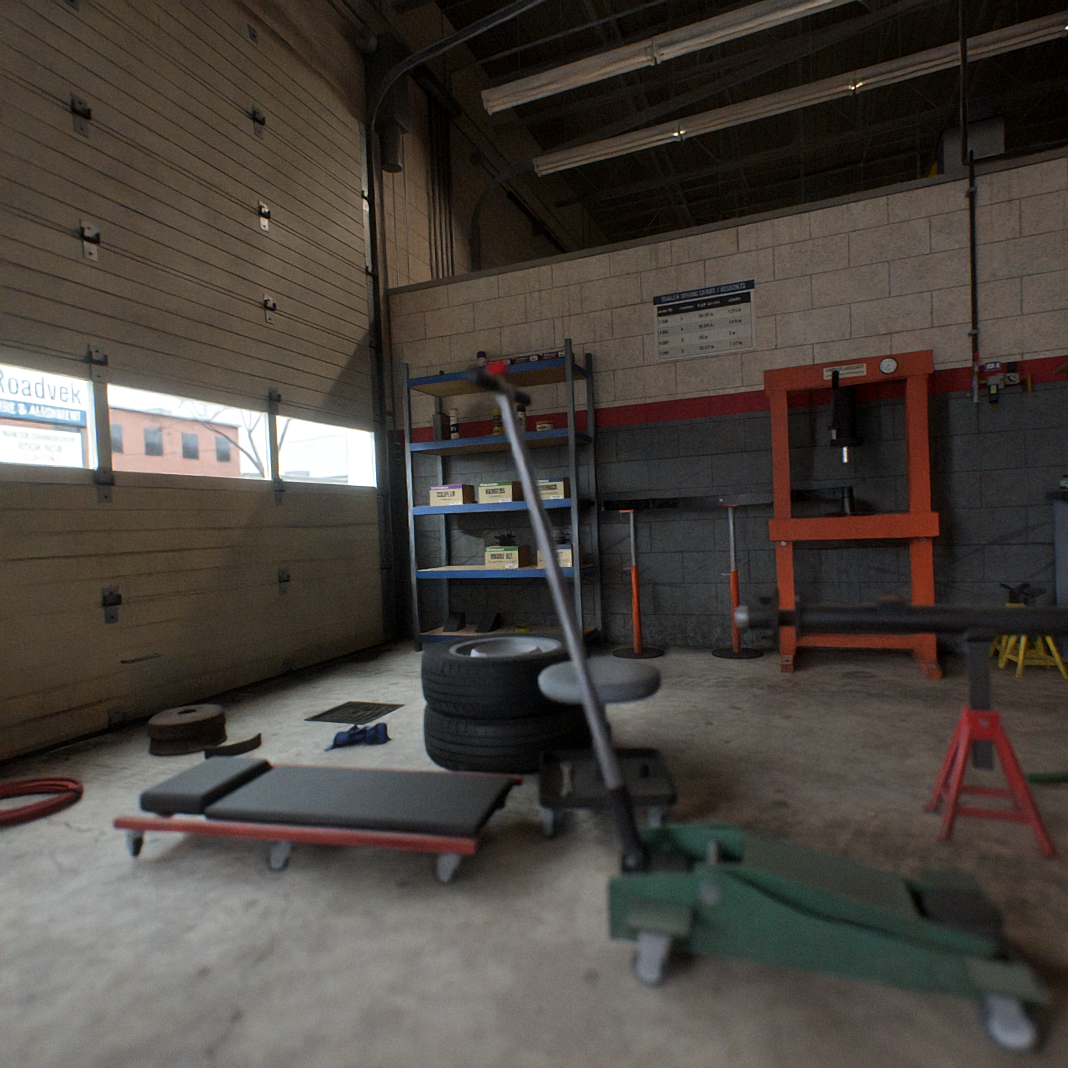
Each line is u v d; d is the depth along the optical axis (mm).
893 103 7851
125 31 3193
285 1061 1091
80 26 2992
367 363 4796
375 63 4962
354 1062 1081
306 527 4166
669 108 5715
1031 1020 1040
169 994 1265
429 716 2383
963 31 3819
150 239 3255
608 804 1736
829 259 4017
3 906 1607
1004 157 3769
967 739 1726
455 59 6355
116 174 3107
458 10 6140
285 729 2914
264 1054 1108
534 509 1424
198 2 3570
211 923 1484
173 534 3298
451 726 2278
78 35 2981
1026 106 8079
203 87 3579
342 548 4467
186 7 3503
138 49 3242
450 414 4660
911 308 3868
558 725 2274
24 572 2683
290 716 3118
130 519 3096
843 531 3595
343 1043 1122
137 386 3160
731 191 9677
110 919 1523
